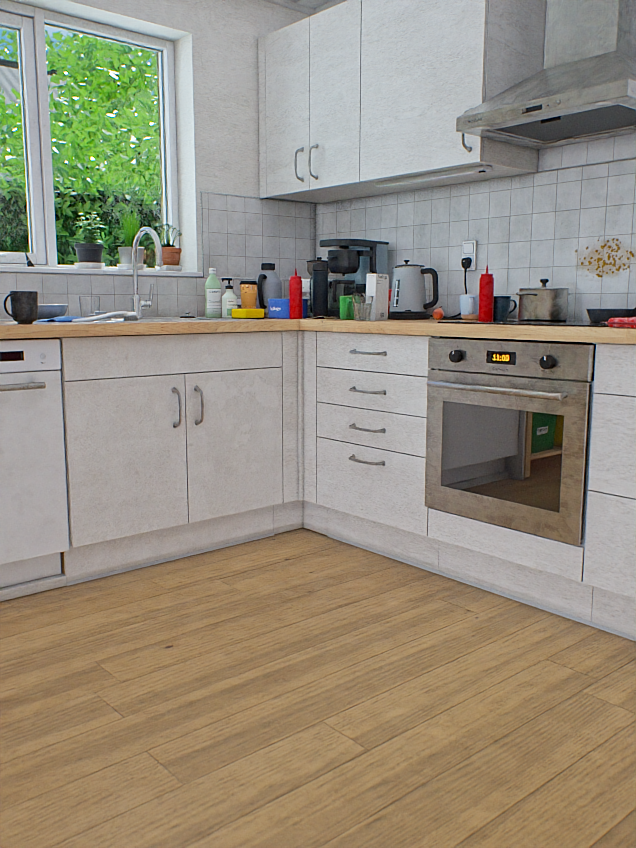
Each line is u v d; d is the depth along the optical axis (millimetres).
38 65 3079
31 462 2516
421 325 2629
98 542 2764
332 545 3152
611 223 2730
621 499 2188
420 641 2262
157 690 1978
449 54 2758
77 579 2729
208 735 1773
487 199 3108
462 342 2526
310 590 2661
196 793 1566
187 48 3372
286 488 3219
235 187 3572
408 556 2929
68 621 2405
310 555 3029
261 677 2045
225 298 3330
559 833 1450
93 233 3173
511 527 2454
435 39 2798
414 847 1412
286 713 1867
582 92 2254
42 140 3123
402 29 2907
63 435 2576
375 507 2943
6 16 2997
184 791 1572
